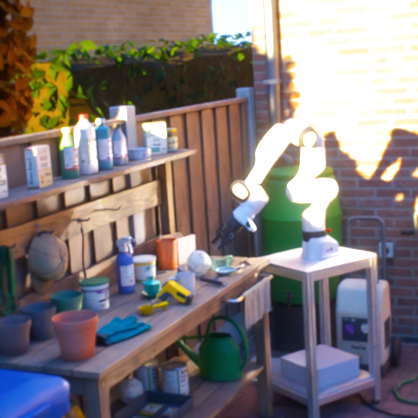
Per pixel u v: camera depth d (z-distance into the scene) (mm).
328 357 4393
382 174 5304
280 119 5455
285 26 5398
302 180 4199
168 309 3472
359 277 5482
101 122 3647
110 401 4005
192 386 4043
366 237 5418
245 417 4341
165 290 3544
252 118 5530
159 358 4445
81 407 3808
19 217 3366
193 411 3754
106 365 2868
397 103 5190
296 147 5504
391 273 5390
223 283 3818
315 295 5130
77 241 3740
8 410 2341
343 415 4289
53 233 3362
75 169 3434
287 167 5250
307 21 5335
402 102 5177
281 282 5162
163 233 4374
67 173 3427
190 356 4184
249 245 5568
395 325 5439
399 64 5149
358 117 5307
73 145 3426
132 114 4121
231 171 5311
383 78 5201
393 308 5423
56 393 2498
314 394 4141
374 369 4359
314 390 4139
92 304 3512
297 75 5421
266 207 5166
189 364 4338
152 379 3959
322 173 5065
